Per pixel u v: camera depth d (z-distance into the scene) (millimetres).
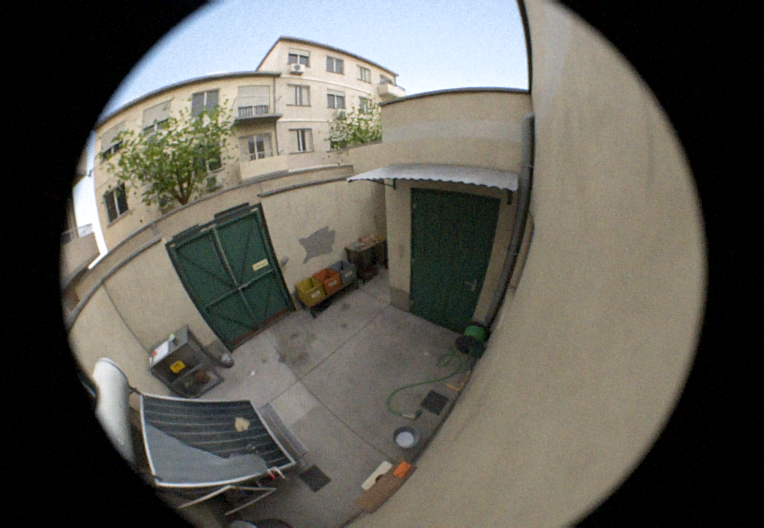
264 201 2279
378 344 2674
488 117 1205
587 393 80
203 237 1724
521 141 1140
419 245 2491
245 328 2563
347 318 3186
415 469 720
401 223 2511
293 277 3098
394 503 365
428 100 1441
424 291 2804
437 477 317
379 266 4728
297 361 2378
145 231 1730
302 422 1574
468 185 1717
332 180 3108
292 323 3073
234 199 3581
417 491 327
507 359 539
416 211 2279
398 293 3203
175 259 1436
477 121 1296
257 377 2041
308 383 2074
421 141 1773
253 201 4034
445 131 1552
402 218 2462
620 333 68
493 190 1571
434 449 764
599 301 126
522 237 1559
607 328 93
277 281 2921
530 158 1108
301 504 620
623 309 73
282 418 1573
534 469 68
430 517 116
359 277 4235
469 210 1844
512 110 1016
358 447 1360
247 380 1961
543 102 440
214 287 2011
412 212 2316
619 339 67
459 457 319
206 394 1532
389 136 1965
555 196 440
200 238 1690
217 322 2115
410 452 1289
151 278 1093
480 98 1128
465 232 1992
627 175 60
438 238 2252
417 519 133
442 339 2664
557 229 394
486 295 2144
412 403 1831
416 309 3098
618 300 85
